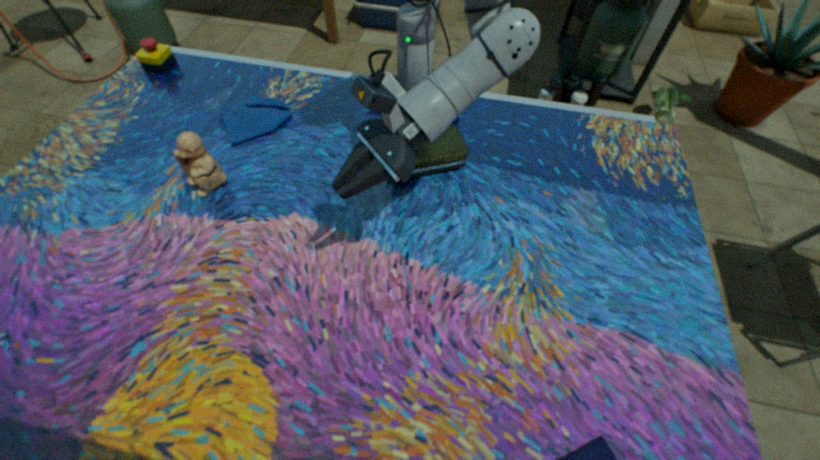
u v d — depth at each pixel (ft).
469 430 2.138
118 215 2.913
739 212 6.772
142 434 2.098
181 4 10.462
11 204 2.953
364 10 9.612
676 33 10.081
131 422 2.130
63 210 2.930
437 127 1.829
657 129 3.569
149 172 3.161
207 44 9.406
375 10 9.554
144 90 3.754
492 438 2.118
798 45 6.878
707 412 2.212
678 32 10.111
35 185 3.062
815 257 6.276
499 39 1.714
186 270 2.663
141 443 2.074
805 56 6.986
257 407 2.184
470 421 2.164
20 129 7.621
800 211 6.809
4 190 3.028
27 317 2.455
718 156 7.546
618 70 8.229
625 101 8.456
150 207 2.961
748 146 7.721
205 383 2.251
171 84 3.814
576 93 7.908
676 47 9.706
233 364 2.315
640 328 2.487
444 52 9.396
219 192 3.056
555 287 2.641
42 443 2.066
